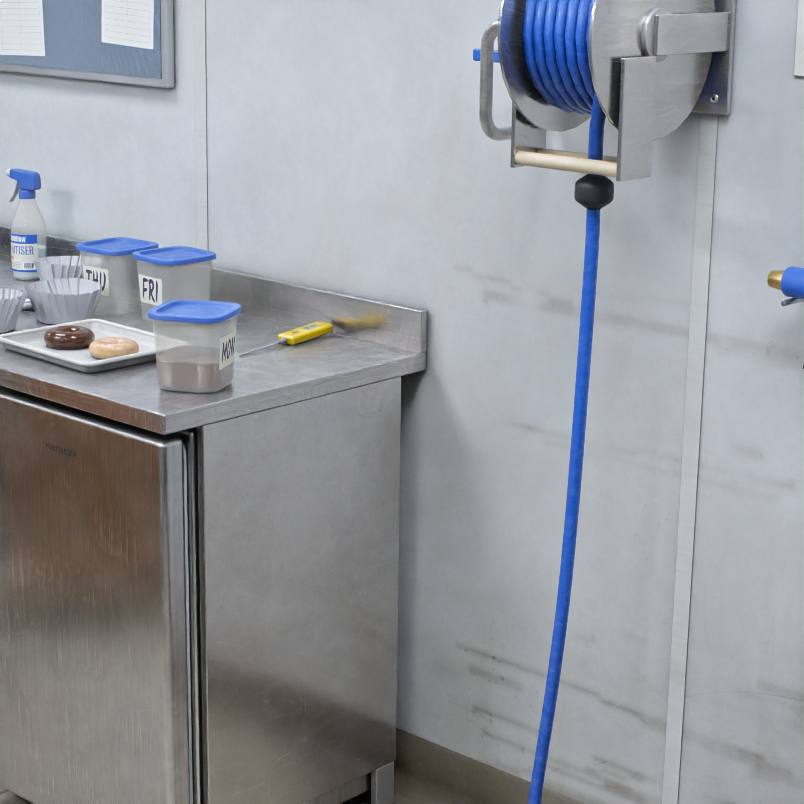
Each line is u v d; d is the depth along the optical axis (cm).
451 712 352.2
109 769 325.0
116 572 312.6
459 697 349.9
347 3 337.2
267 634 321.4
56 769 336.8
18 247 398.5
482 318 328.6
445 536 344.8
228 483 307.4
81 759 330.5
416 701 358.3
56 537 323.1
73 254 404.7
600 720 326.6
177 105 374.9
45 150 408.3
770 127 281.2
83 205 402.3
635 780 323.5
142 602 309.1
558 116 284.3
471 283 328.9
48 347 336.6
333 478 326.6
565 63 268.4
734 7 280.7
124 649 315.1
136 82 379.1
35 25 398.6
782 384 288.1
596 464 316.7
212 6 362.4
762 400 291.2
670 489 306.8
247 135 362.1
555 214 313.0
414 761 360.8
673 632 311.6
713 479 300.5
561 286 314.9
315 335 346.3
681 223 295.7
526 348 322.8
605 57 262.3
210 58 365.5
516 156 280.3
